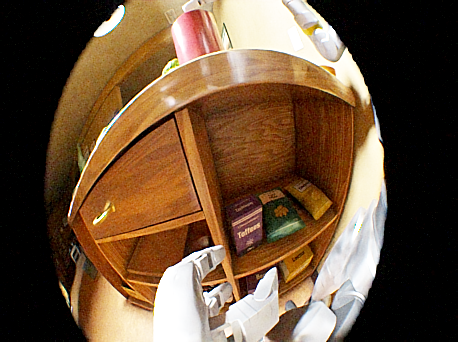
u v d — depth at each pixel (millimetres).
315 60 154
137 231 211
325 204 299
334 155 248
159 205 183
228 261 259
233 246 399
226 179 608
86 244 357
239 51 85
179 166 159
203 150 216
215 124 494
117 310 536
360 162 107
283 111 462
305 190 382
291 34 174
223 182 614
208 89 106
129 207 183
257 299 63
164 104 108
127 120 107
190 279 72
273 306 54
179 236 514
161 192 173
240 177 607
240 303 66
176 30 79
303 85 96
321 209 298
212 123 492
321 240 387
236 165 580
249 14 299
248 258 342
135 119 109
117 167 148
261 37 390
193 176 168
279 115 473
